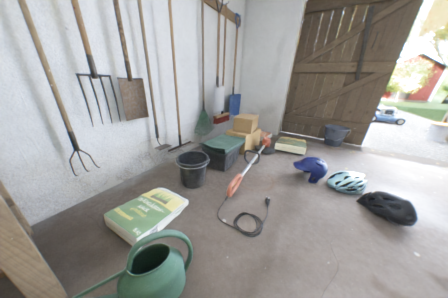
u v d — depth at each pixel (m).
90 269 0.726
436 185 1.458
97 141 1.112
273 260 0.790
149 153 1.508
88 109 0.953
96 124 1.083
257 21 2.305
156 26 1.273
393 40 1.864
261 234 0.924
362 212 1.113
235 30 2.250
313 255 0.820
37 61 0.800
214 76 2.089
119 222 0.845
